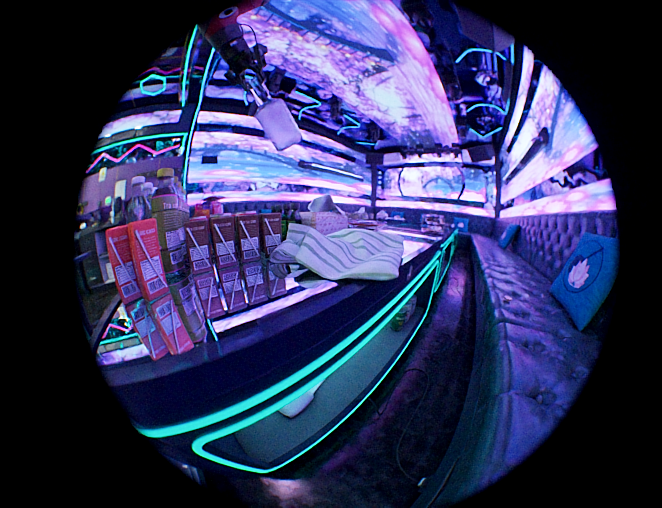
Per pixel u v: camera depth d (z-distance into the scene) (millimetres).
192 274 224
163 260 181
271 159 2749
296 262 330
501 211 2858
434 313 1086
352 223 782
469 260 2512
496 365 213
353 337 228
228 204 2236
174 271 202
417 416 381
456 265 2228
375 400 485
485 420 111
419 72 1188
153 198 146
